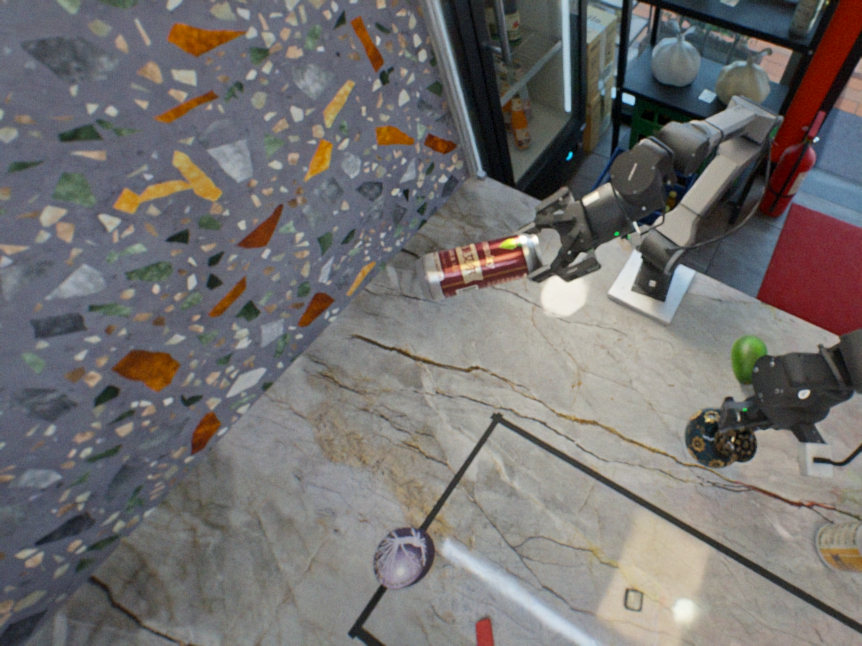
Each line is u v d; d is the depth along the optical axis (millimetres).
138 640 662
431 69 874
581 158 2248
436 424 833
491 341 920
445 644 672
